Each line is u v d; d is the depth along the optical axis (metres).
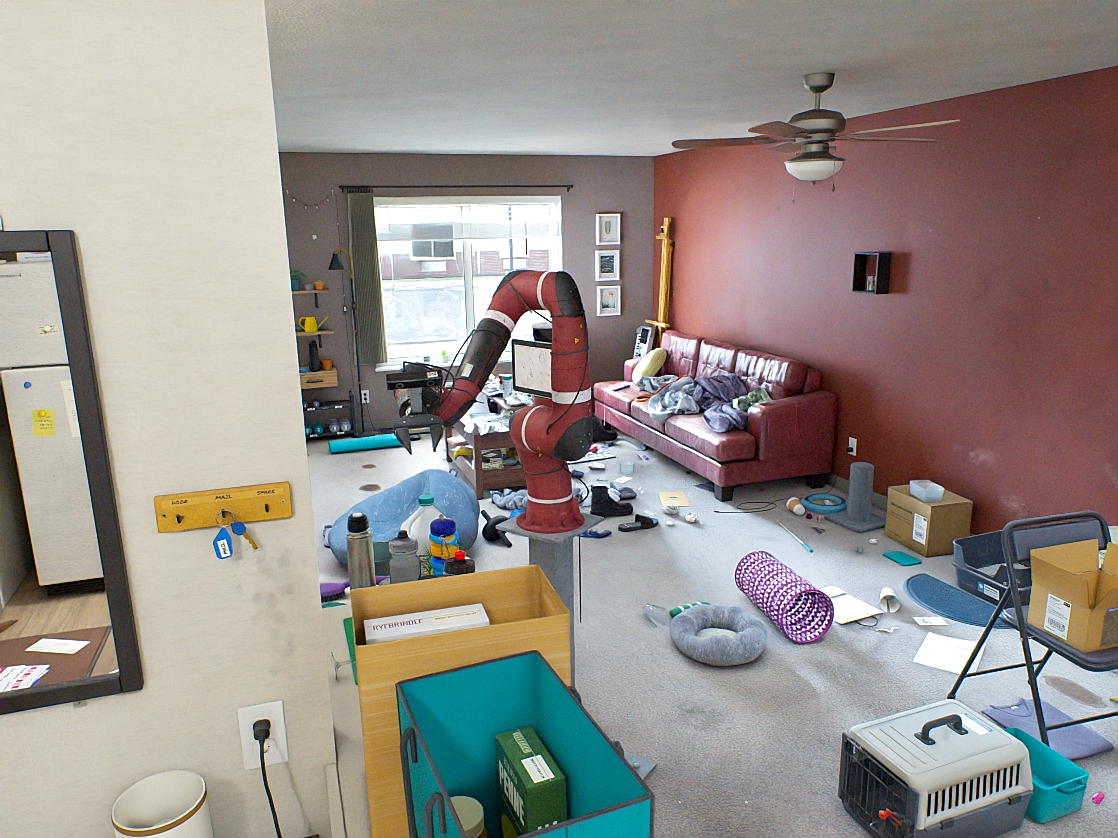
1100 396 3.748
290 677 1.322
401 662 1.128
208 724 1.294
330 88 3.734
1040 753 2.652
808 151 3.664
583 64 3.287
